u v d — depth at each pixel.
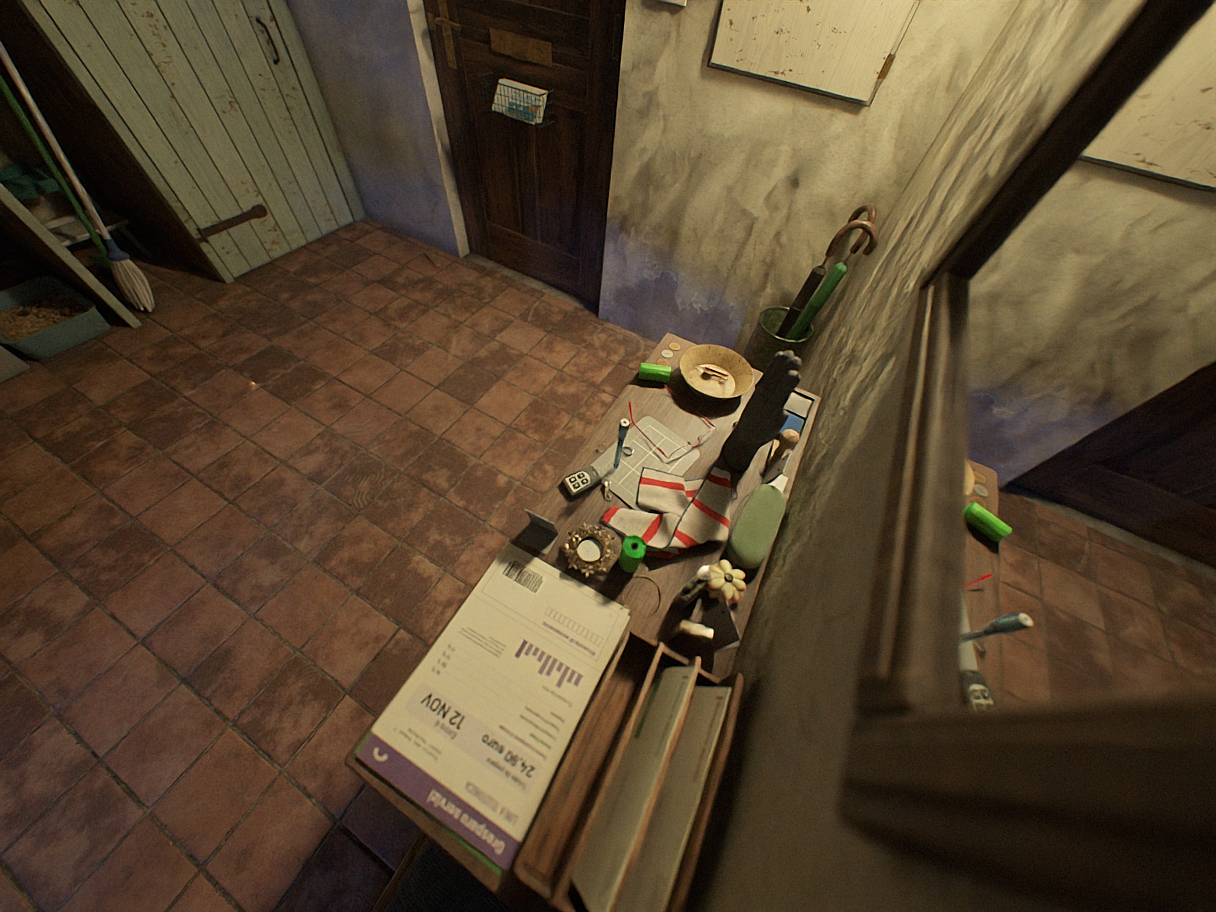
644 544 0.605
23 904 0.904
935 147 1.083
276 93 1.993
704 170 1.506
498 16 1.572
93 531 1.377
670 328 2.064
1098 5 0.479
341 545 1.418
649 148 1.548
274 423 1.684
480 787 0.474
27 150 1.954
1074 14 0.543
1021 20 0.838
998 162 0.546
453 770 0.481
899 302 0.677
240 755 1.078
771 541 0.656
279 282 2.207
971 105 0.905
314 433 1.673
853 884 0.212
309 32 1.932
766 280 1.667
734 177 1.474
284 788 1.048
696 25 1.250
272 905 0.932
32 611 1.228
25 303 1.903
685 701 0.451
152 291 2.084
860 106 1.193
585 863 0.427
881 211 1.333
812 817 0.268
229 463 1.563
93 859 0.951
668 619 0.603
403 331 2.066
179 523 1.416
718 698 0.466
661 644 0.520
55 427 1.591
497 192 2.125
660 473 0.746
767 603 0.572
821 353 1.251
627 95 1.466
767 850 0.298
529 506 1.562
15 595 1.248
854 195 1.339
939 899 0.168
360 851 0.994
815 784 0.281
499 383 1.914
